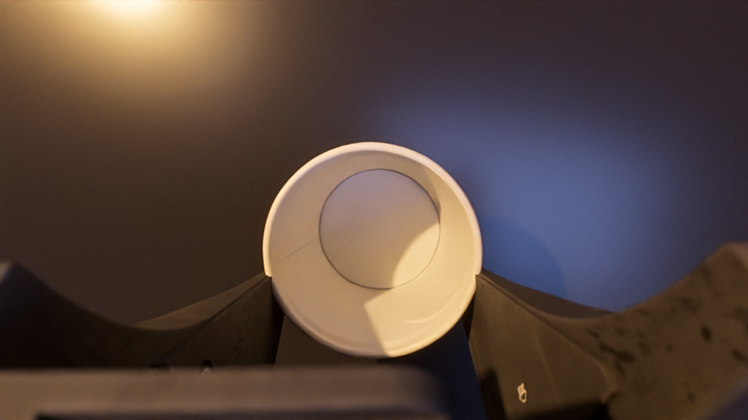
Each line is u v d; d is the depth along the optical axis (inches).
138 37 7.36
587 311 3.36
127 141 7.54
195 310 3.81
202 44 7.29
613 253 7.06
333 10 7.07
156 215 7.62
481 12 6.89
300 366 7.65
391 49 7.05
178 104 7.41
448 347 7.41
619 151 6.91
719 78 6.69
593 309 3.44
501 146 7.05
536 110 6.96
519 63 6.91
